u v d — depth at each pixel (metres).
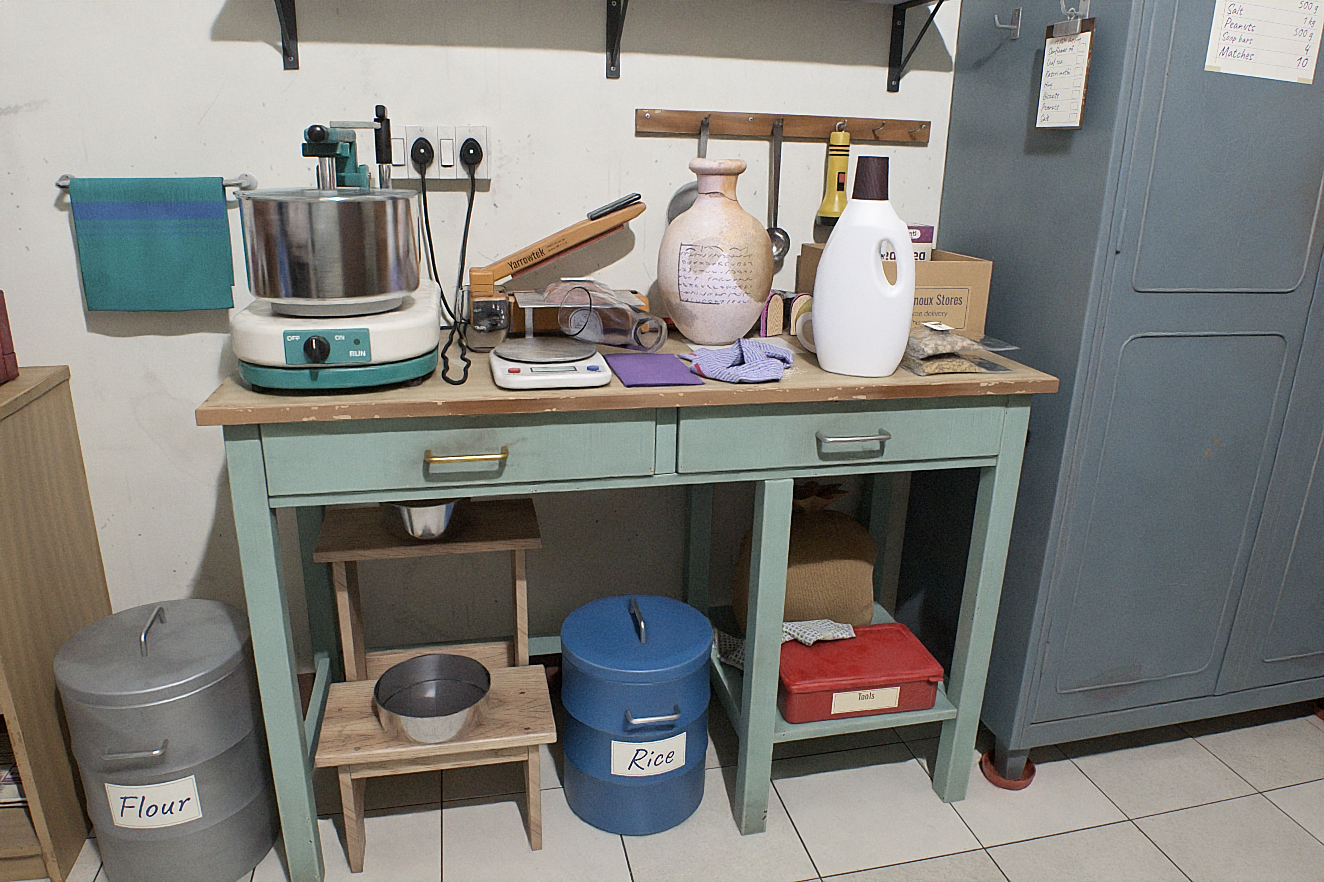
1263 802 1.584
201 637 1.332
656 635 1.485
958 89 1.635
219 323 1.509
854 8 1.580
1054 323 1.405
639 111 1.540
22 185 1.375
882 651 1.558
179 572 1.625
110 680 1.215
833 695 1.474
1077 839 1.500
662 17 1.515
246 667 1.340
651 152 1.582
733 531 1.856
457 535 1.455
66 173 1.385
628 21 1.505
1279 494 1.534
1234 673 1.650
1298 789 1.617
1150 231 1.310
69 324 1.454
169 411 1.534
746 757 1.454
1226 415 1.451
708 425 1.250
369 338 1.104
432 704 1.426
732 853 1.464
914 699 1.511
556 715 1.819
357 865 1.393
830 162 1.613
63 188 1.342
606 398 1.178
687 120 1.563
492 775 1.636
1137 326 1.357
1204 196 1.313
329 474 1.152
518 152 1.532
